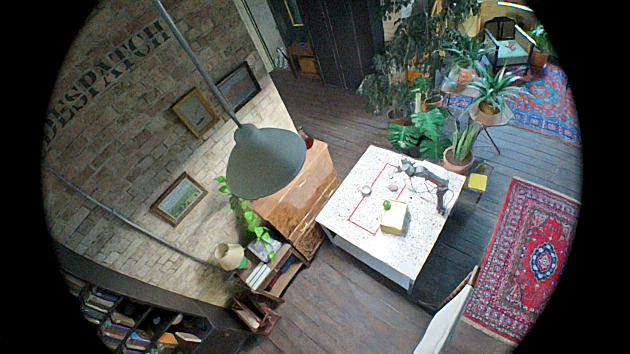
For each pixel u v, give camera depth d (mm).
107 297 1295
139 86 1306
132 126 1350
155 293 1703
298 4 3723
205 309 2148
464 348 1875
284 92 5529
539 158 2696
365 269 2622
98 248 1394
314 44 4230
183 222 1851
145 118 1393
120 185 1403
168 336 1899
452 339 1958
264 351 2384
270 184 703
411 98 3130
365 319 2311
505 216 2448
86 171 1223
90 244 1346
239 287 2663
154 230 1681
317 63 4556
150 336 1689
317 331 2372
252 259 2327
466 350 1858
